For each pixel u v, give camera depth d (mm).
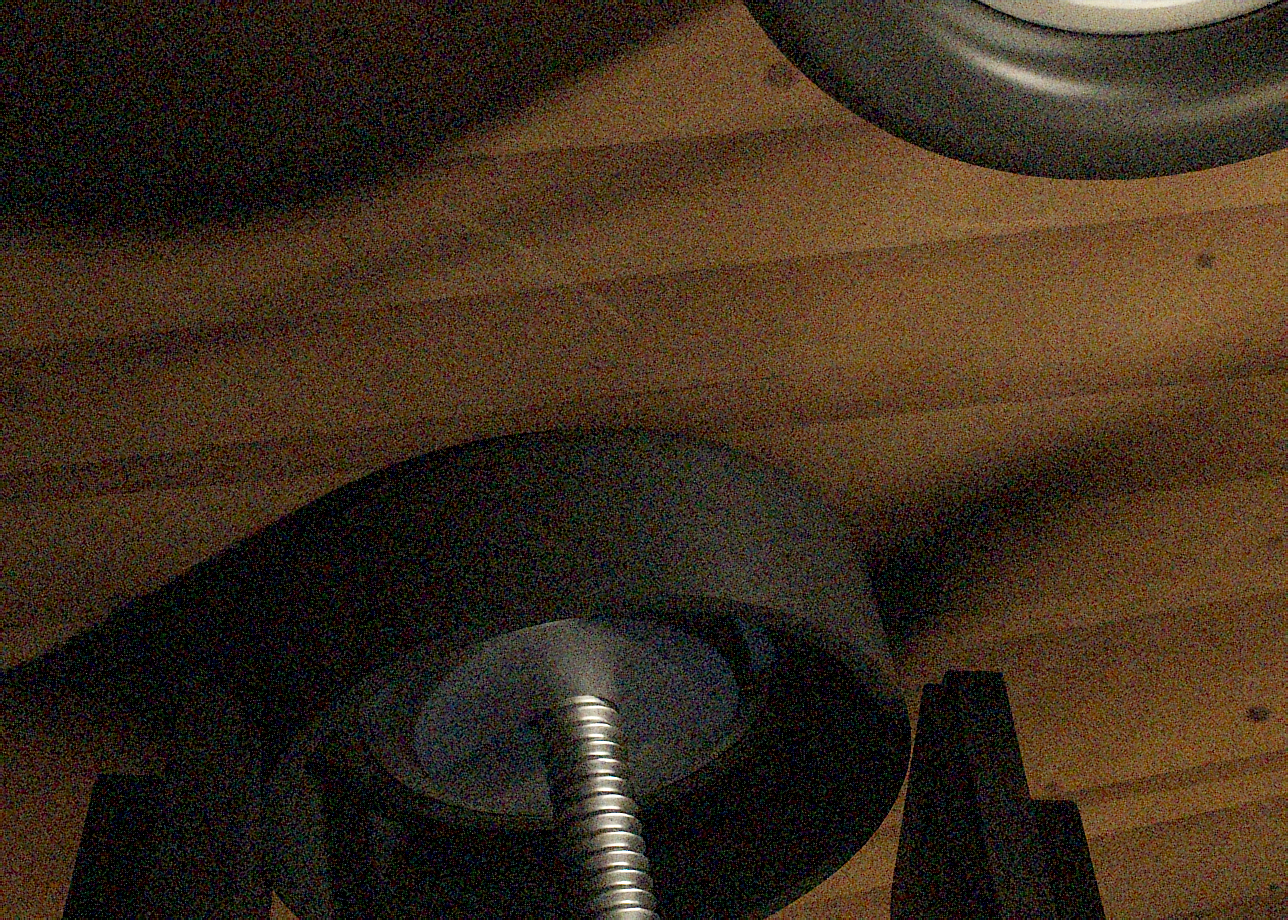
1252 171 245
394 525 239
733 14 216
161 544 245
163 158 213
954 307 248
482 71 214
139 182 214
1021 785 244
